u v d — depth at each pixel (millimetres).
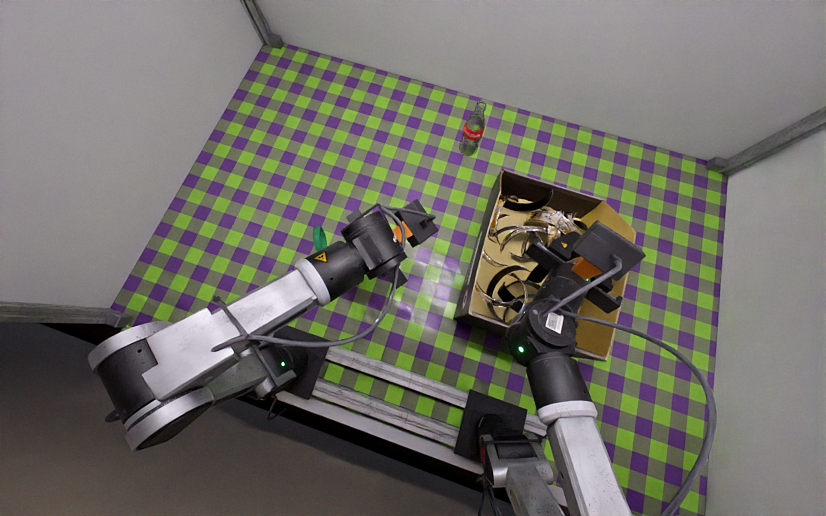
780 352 588
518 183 735
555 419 307
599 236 378
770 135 714
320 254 329
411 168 824
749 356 638
